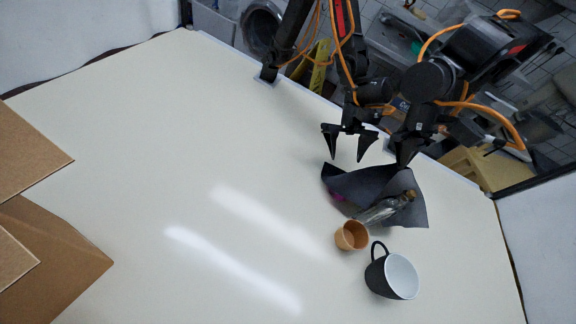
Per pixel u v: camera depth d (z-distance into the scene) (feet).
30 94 1.630
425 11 5.826
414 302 1.643
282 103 2.497
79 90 1.780
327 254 1.647
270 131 2.188
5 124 0.636
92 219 1.311
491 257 2.152
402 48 5.425
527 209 2.332
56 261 0.813
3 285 0.453
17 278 0.466
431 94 1.028
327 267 1.591
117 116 1.754
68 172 1.414
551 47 5.114
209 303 1.259
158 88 2.054
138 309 1.149
